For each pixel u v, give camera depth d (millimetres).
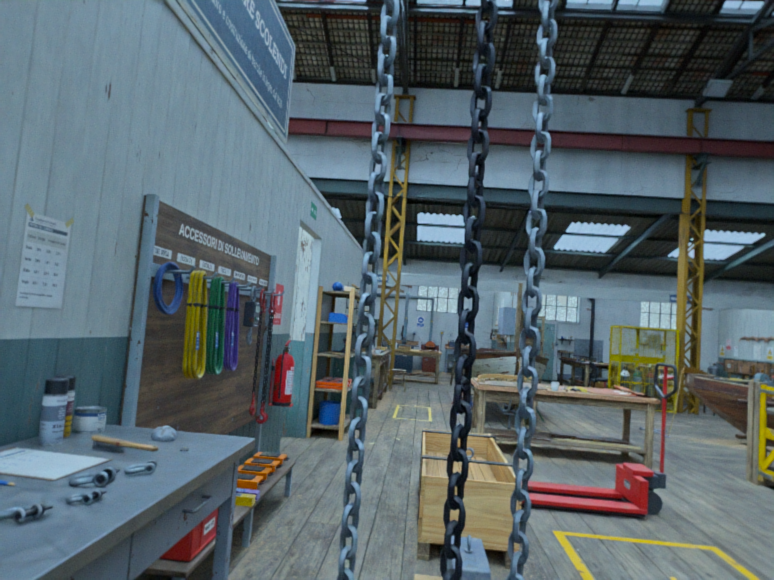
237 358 3280
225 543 1871
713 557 3480
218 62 2996
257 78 3713
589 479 5234
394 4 402
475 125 350
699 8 10103
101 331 2106
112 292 2162
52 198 1783
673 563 3333
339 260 7596
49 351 1820
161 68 2416
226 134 3214
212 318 2923
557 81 12086
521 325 13526
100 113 2003
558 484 4646
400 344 15543
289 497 4026
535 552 3342
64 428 1744
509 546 394
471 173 348
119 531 1095
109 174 2086
